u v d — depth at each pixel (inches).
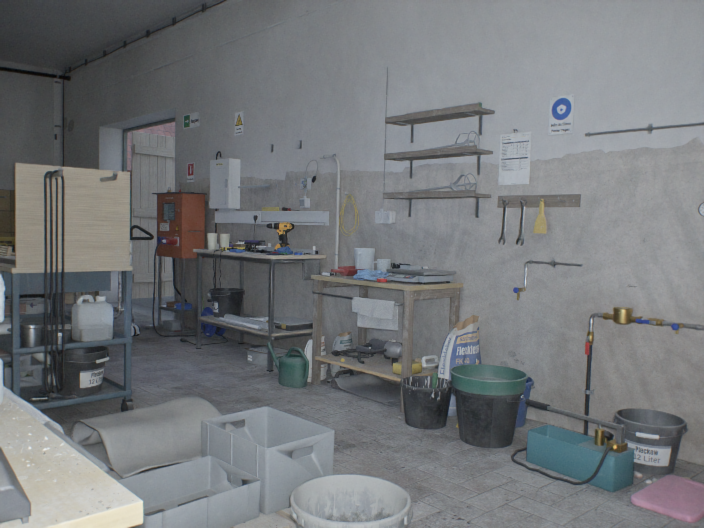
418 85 170.00
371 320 154.56
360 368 159.67
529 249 146.43
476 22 155.82
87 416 140.36
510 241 150.10
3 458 30.03
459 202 160.81
